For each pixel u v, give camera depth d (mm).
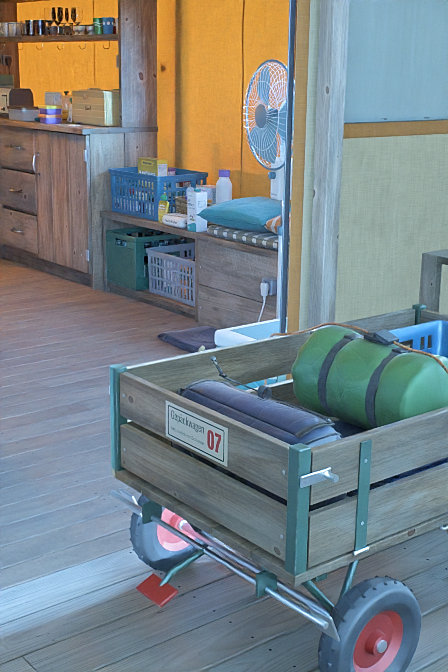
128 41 5386
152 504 2240
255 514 1896
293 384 2331
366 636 1953
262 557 1889
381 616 1972
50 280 5820
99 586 2420
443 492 2054
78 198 5519
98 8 6014
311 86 2669
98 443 3332
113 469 2290
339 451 1819
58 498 2906
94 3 6049
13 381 3967
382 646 1952
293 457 1767
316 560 1846
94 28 5608
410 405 2068
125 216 5289
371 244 2948
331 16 2558
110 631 2230
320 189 2690
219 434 1946
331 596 2390
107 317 4989
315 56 2654
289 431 1960
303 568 1828
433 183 3056
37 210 5922
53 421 3531
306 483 1771
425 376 2078
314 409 2306
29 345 4474
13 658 2126
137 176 5187
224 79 5180
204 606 2338
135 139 5550
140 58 5456
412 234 3072
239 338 3151
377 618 1965
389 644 2011
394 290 3067
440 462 2108
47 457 3208
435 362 2102
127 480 2245
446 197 3123
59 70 6491
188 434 2032
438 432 1997
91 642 2186
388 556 2590
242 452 1898
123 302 5306
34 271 6063
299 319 2834
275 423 1995
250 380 2490
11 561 2536
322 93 2627
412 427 1940
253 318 4488
